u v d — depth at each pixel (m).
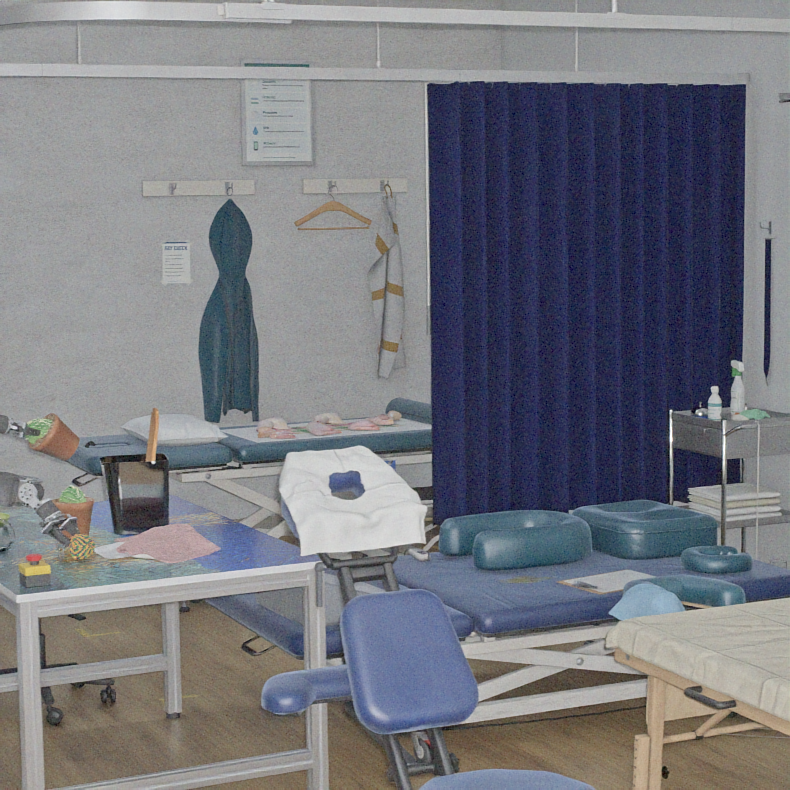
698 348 8.020
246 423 9.625
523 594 6.050
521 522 6.758
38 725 4.852
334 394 9.816
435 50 9.870
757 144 7.934
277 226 9.592
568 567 6.467
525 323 7.591
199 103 9.355
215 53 9.365
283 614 5.764
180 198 9.361
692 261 7.992
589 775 5.680
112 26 9.133
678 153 7.841
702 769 5.721
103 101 9.150
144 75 6.848
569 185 7.702
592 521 6.723
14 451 9.131
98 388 9.278
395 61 9.780
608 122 7.674
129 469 5.578
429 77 7.328
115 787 4.965
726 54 8.104
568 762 5.812
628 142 7.750
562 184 7.567
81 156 9.130
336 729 6.207
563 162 7.555
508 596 6.026
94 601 4.901
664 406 7.874
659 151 7.760
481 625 5.807
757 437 7.587
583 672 6.888
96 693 6.703
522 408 7.644
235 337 9.434
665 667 4.478
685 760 5.813
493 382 7.594
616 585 6.145
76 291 9.184
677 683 4.462
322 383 9.782
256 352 9.525
